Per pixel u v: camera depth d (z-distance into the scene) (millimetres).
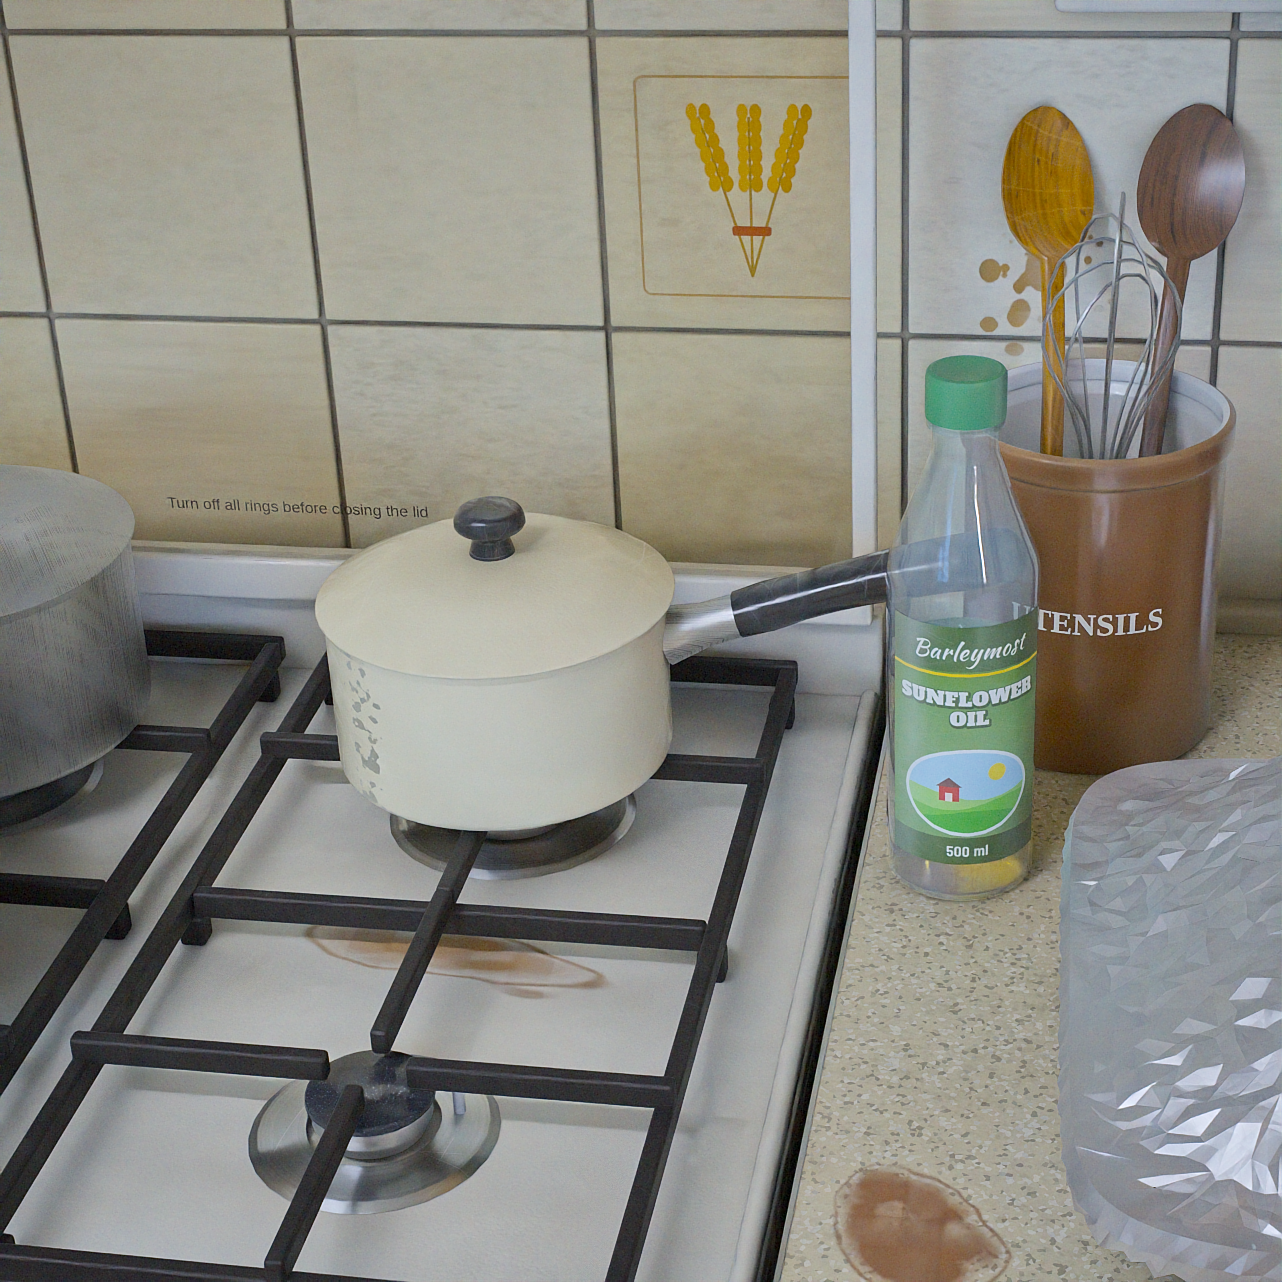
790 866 1159
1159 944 929
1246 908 907
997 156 1221
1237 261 1223
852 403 1213
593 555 1147
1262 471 1272
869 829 1151
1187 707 1183
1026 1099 976
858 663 1287
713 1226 945
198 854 1192
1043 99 1204
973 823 1075
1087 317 1250
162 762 1269
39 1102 1030
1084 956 949
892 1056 1003
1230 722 1222
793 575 1150
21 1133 1013
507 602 1109
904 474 1313
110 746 1203
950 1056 1002
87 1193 978
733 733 1269
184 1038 1064
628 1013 1065
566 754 1114
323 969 1104
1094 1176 840
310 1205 913
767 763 1189
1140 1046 886
